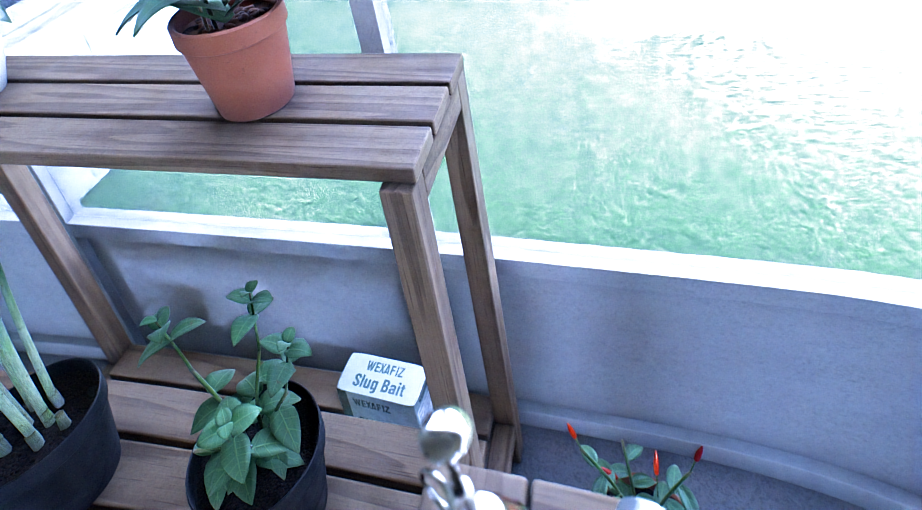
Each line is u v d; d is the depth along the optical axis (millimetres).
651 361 1049
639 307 993
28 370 1507
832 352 936
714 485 1078
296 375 1213
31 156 737
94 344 1477
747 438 1079
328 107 712
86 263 1302
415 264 649
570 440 1163
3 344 708
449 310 719
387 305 1158
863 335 906
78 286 1225
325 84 767
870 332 900
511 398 1066
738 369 1005
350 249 1075
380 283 1131
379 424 799
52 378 820
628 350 1050
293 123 697
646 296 978
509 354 1137
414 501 721
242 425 567
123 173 1160
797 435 1042
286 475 672
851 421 994
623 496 877
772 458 1064
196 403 868
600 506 397
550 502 403
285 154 650
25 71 922
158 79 838
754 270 903
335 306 1200
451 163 826
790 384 991
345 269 1136
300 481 645
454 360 738
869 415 977
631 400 1112
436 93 701
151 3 650
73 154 718
